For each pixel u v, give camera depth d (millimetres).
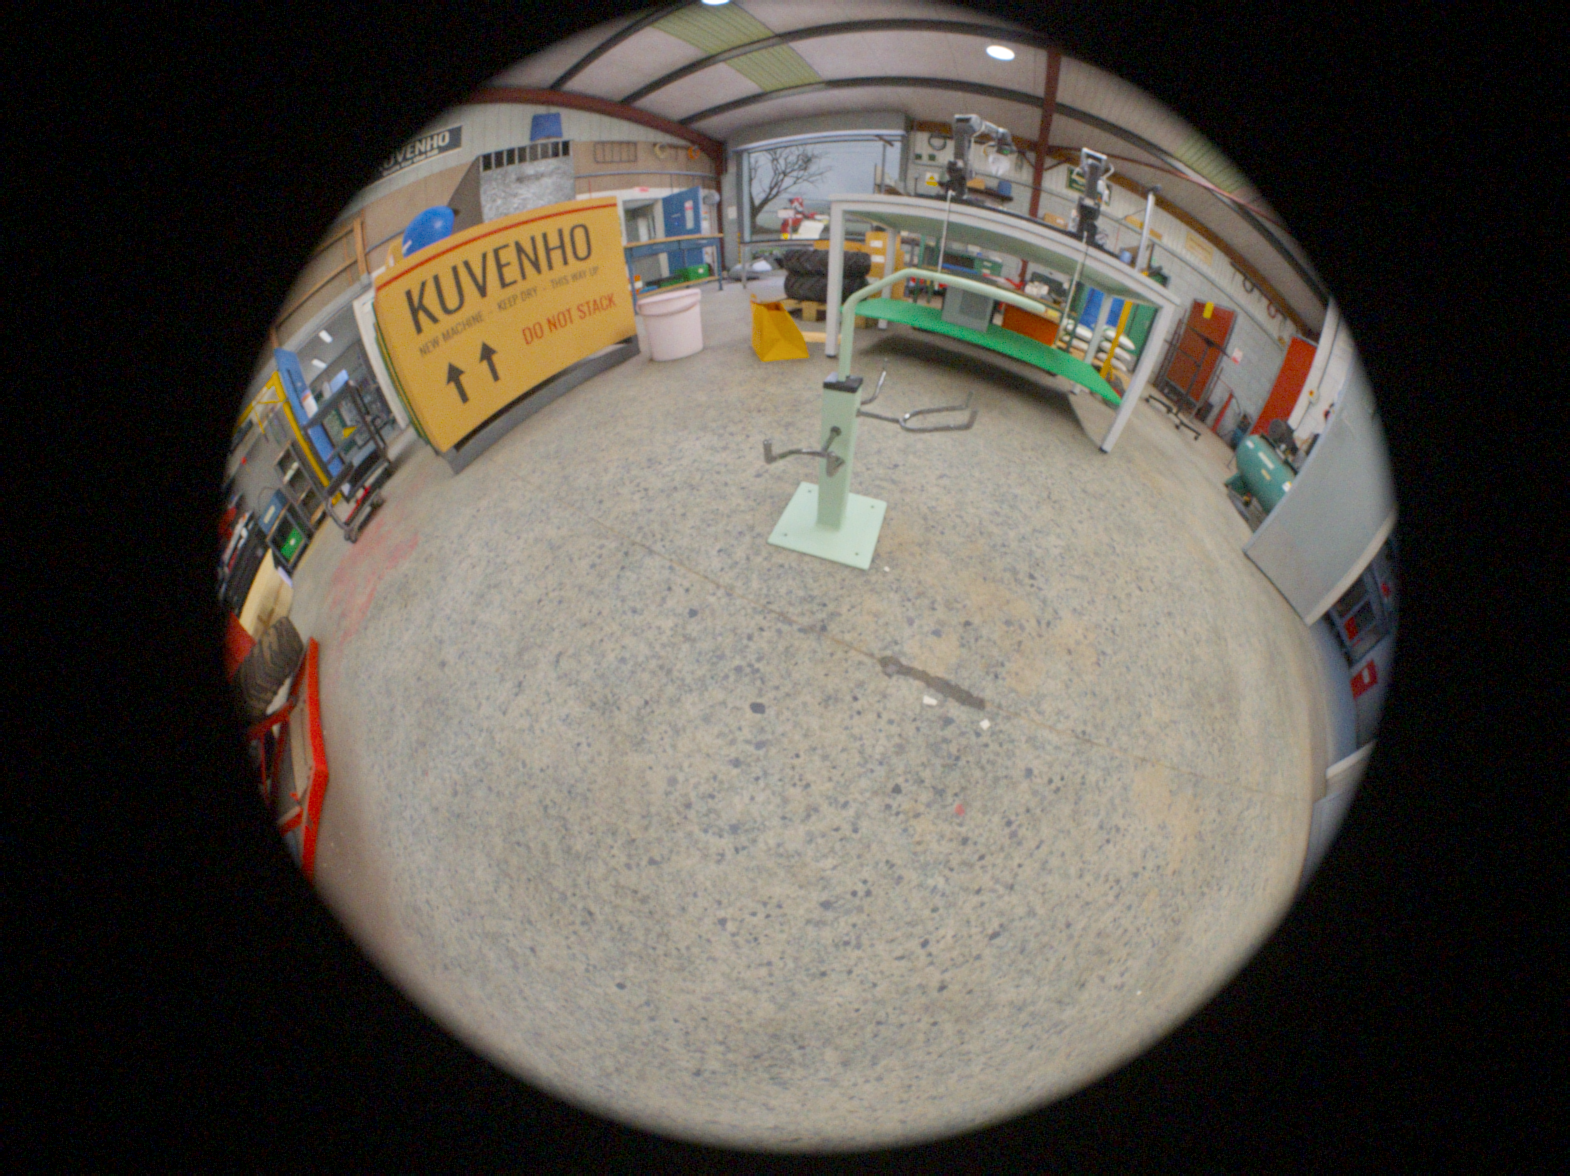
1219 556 703
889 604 577
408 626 475
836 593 589
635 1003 141
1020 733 430
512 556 628
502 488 801
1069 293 1411
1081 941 174
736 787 393
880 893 300
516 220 469
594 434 955
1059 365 1031
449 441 795
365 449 2252
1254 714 314
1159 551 689
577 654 497
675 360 1396
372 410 2458
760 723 451
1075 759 389
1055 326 1476
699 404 1043
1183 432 1736
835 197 738
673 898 282
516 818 304
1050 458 926
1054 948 183
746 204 4062
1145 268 1370
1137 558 665
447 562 612
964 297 1107
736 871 318
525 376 1012
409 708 354
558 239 710
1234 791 220
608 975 168
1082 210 397
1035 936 211
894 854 335
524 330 877
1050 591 596
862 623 554
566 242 755
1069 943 180
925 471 817
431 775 290
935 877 308
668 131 1870
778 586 596
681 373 1261
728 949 239
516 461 897
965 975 191
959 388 1220
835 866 327
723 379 1185
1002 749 417
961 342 1827
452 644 471
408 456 1201
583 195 2038
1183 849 206
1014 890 274
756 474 789
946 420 1010
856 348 1482
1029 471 860
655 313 1179
